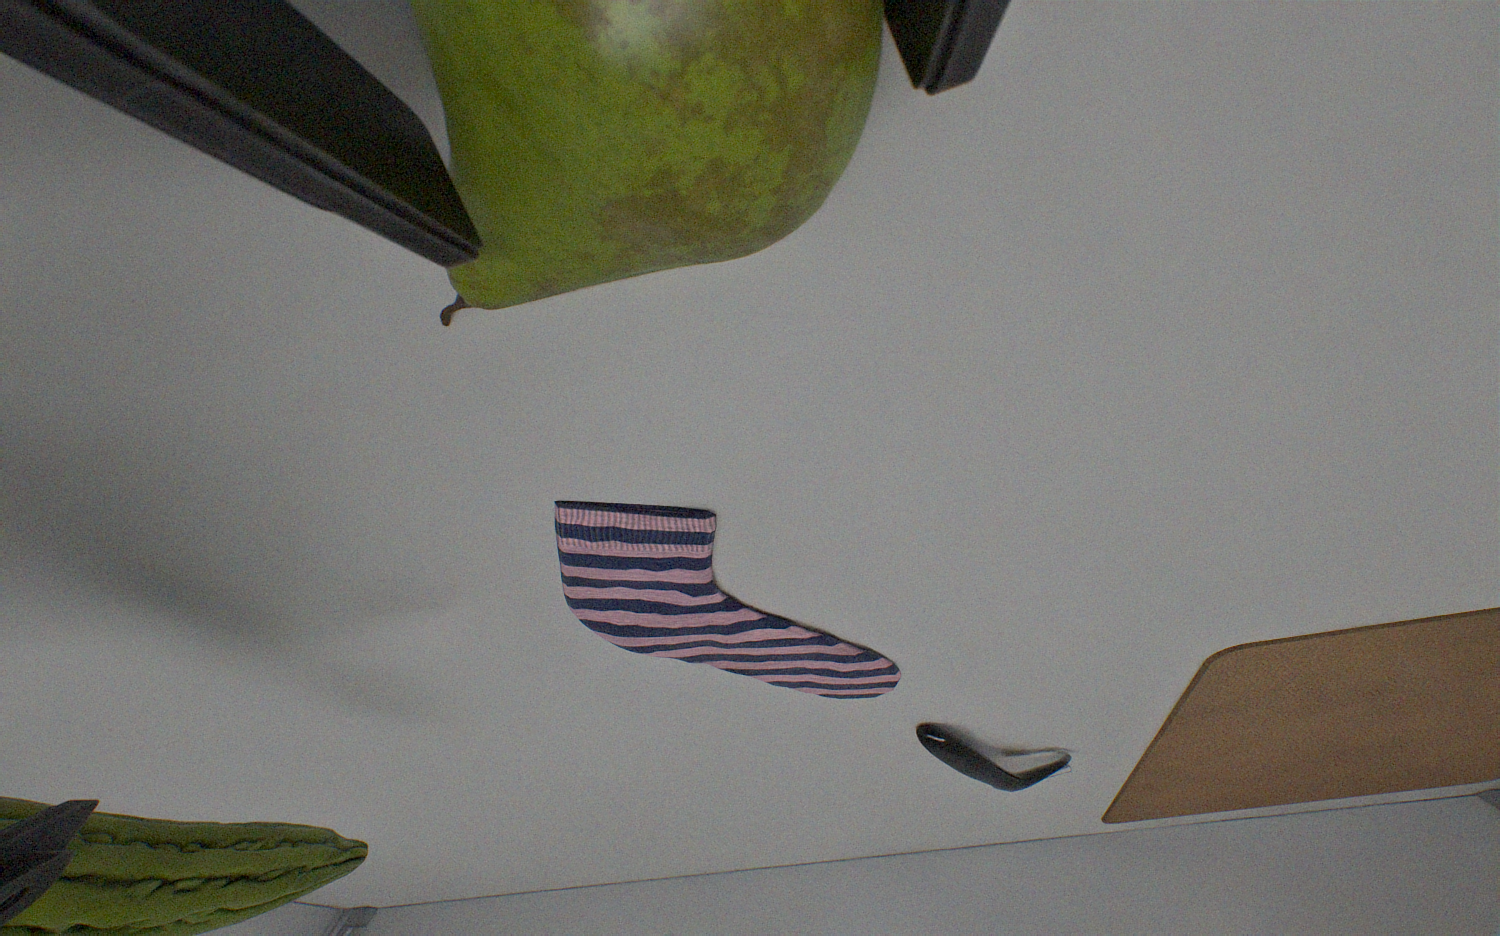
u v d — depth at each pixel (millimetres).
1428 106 87
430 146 62
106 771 248
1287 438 138
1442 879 387
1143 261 103
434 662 194
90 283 95
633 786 305
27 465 122
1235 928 382
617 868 453
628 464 132
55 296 96
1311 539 170
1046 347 115
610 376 114
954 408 125
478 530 146
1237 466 145
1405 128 89
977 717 260
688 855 433
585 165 51
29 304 97
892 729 265
